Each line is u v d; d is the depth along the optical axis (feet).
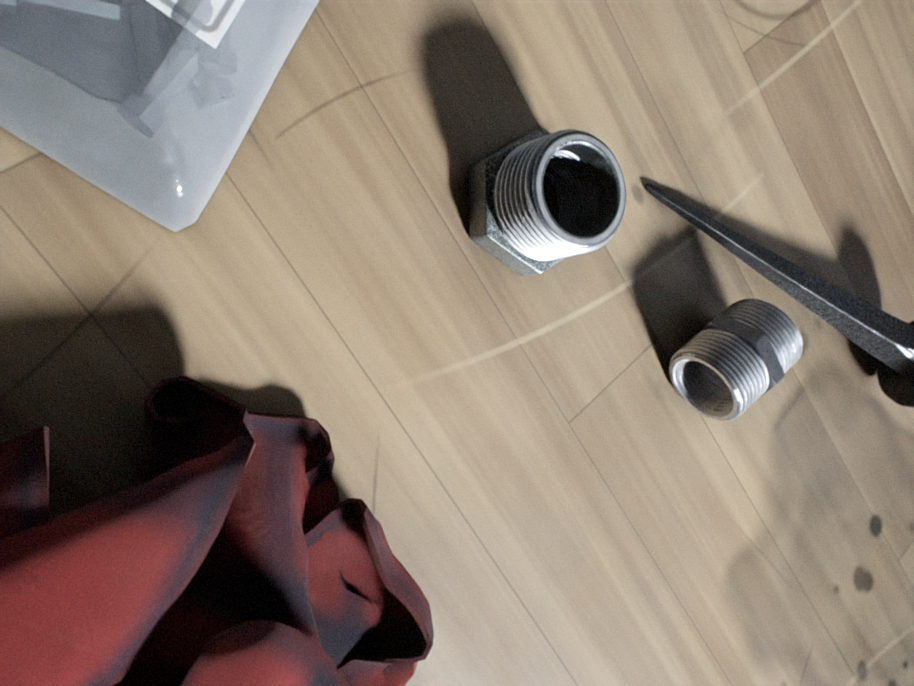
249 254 0.648
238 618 0.622
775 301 0.941
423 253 0.723
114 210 0.602
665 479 0.856
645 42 0.853
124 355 0.603
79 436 0.588
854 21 1.009
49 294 0.581
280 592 0.620
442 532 0.727
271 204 0.657
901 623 1.028
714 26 0.900
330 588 0.661
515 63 0.774
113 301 0.600
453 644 0.730
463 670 0.734
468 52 0.750
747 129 0.923
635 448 0.837
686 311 0.875
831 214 0.988
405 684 0.684
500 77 0.766
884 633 1.013
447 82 0.738
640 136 0.848
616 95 0.833
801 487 0.954
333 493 0.652
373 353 0.698
